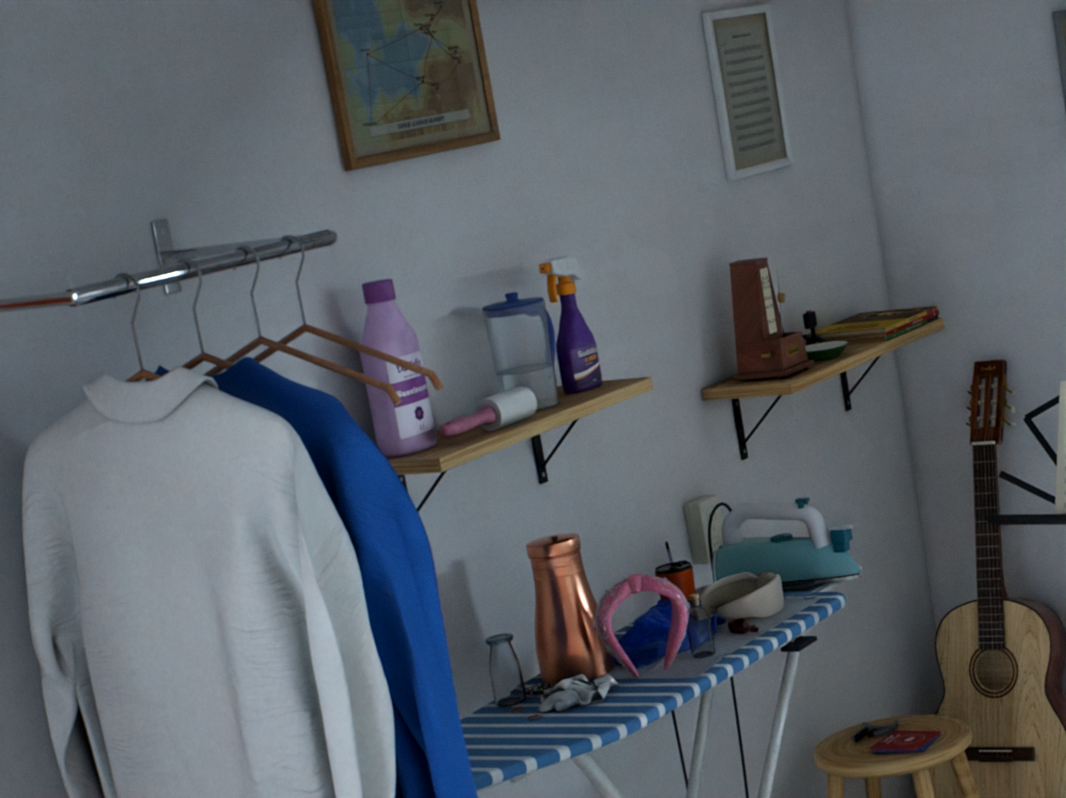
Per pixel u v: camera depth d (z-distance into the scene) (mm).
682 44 4661
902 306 5394
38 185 3206
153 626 3030
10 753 3132
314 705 2986
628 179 4476
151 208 3388
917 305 5377
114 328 3318
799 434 5021
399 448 3713
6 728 3127
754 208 4886
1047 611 5263
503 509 4098
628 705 3760
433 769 3024
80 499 3010
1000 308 5292
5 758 3124
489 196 4092
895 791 5355
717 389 4659
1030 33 5103
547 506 4213
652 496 4513
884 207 5352
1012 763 5246
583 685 3829
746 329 4666
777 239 4965
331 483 3004
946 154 5255
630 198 4480
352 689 2948
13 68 3174
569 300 4116
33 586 3059
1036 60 5112
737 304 4670
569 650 3923
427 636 3023
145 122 3383
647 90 4544
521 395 3888
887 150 5314
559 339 4114
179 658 3036
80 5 3282
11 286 3159
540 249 4219
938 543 5505
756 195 4895
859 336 4979
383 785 2980
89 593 3041
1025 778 5233
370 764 2974
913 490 5483
